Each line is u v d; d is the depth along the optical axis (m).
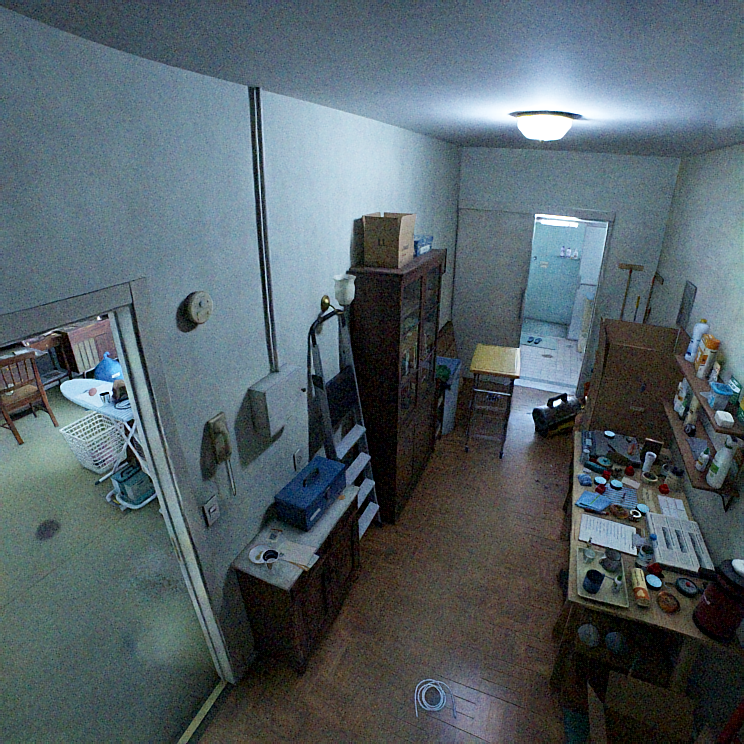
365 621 2.446
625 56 1.012
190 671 2.115
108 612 2.391
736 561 1.553
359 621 2.445
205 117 1.344
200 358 1.545
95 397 3.106
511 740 1.877
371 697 2.041
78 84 0.965
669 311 3.600
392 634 2.372
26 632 2.275
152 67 1.130
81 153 1.000
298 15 0.822
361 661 2.215
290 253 1.974
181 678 2.081
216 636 1.897
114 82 1.042
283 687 2.068
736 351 2.172
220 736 1.862
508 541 3.055
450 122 2.522
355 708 1.991
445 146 3.985
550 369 5.867
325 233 2.236
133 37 0.945
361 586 2.681
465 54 1.078
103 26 0.885
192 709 1.956
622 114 1.823
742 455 1.874
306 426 2.397
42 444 3.911
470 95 1.642
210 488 1.700
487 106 1.881
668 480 2.479
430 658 2.240
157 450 1.445
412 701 2.028
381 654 2.256
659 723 1.464
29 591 2.498
